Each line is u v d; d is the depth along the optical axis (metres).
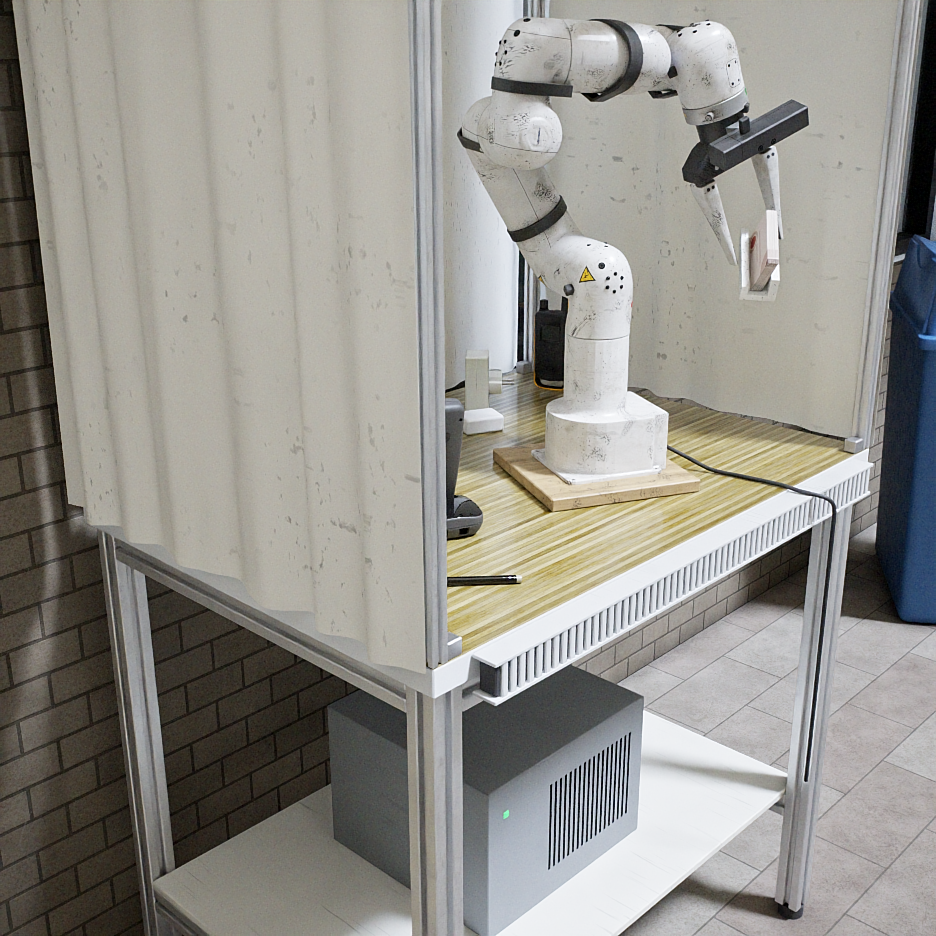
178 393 1.239
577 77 1.357
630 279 1.461
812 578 1.728
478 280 1.970
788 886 1.910
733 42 1.412
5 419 1.438
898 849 2.078
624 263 1.451
